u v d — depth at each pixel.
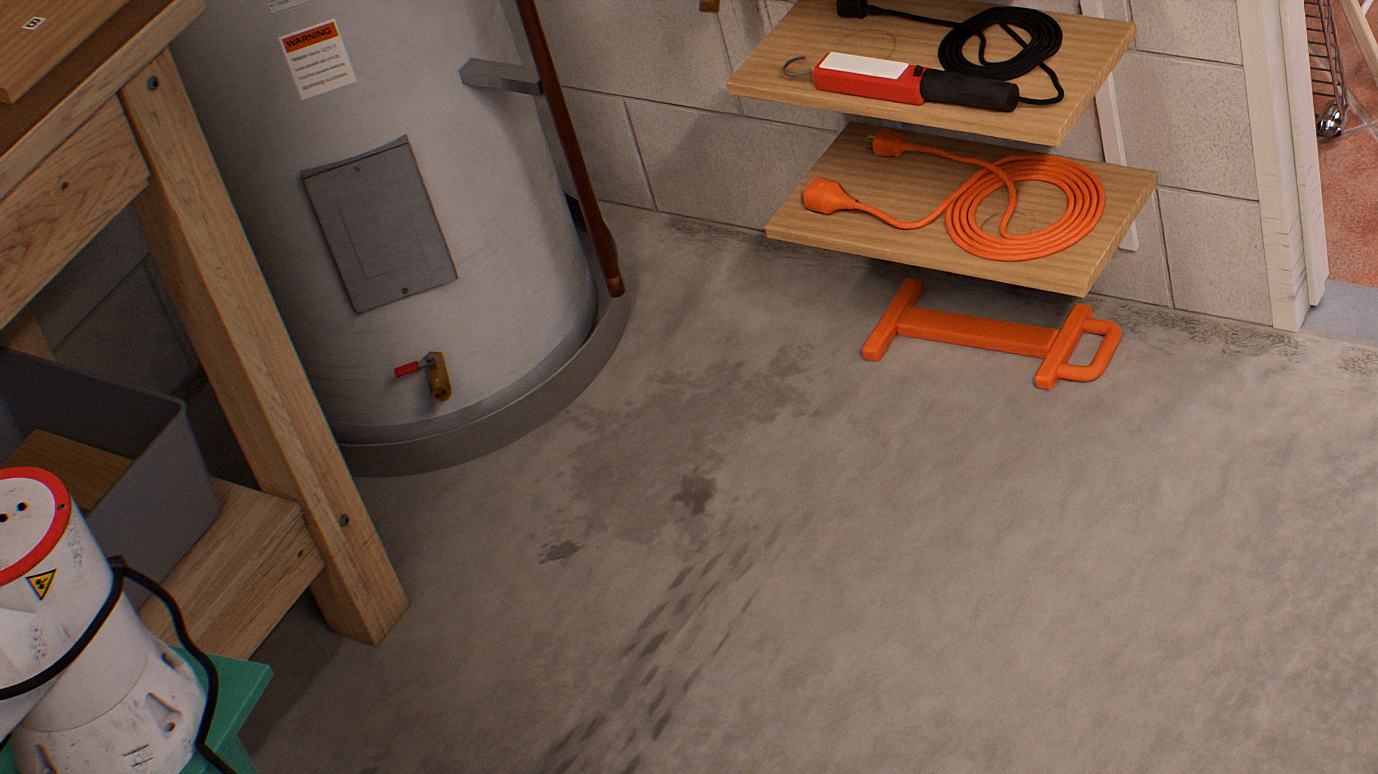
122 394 2.572
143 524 2.485
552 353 3.096
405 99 2.768
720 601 2.780
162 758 1.531
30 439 2.687
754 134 3.213
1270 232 2.960
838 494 2.904
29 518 1.451
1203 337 3.063
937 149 2.999
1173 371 3.018
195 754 1.558
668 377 3.109
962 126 2.702
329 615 2.767
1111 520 2.823
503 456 3.018
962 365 3.069
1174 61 2.847
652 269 3.294
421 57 2.765
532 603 2.804
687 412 3.050
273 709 2.699
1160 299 3.109
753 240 3.321
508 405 3.004
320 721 2.679
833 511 2.881
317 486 2.626
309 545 2.652
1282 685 2.596
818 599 2.768
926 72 2.713
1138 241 3.058
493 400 3.042
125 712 1.510
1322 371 2.989
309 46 2.661
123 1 2.248
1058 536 2.811
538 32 2.740
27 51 2.168
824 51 2.838
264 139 2.724
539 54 2.755
